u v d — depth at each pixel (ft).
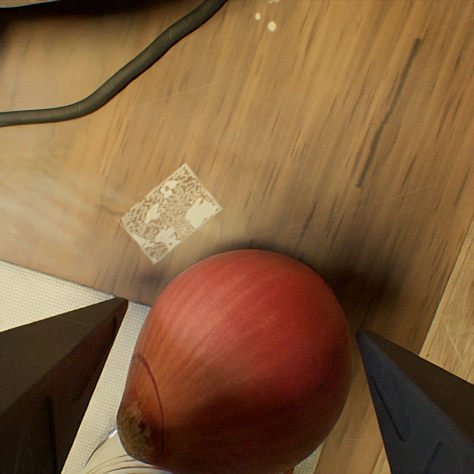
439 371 0.268
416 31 0.485
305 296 0.311
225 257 0.347
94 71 0.490
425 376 0.255
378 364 0.295
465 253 3.186
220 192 0.496
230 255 0.350
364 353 0.319
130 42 0.488
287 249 0.498
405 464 0.234
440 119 0.490
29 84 0.491
